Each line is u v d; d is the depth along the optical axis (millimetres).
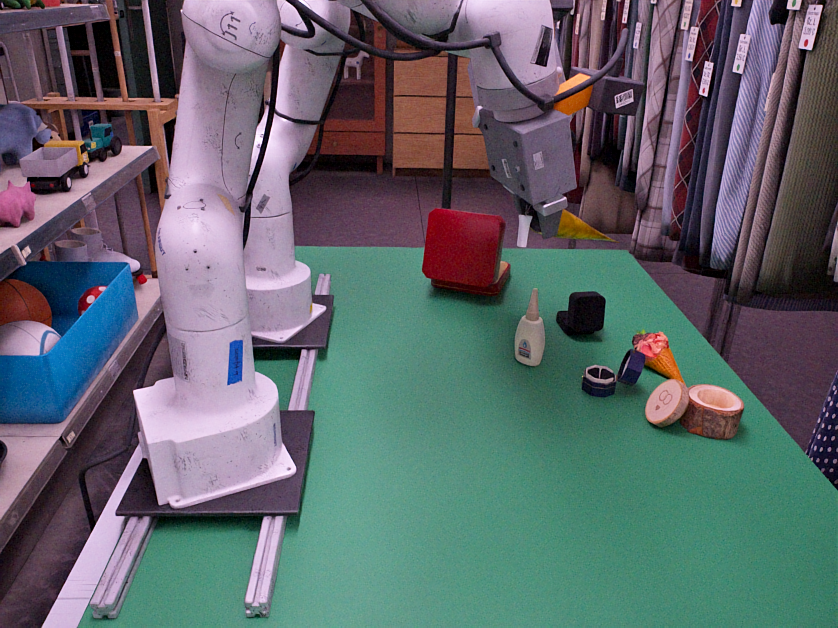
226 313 639
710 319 1675
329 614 595
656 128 1555
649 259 1699
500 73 609
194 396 668
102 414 1990
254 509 673
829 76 923
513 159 662
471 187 4541
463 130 4568
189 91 671
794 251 1030
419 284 1250
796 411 2216
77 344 1812
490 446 819
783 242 1025
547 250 1429
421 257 1372
